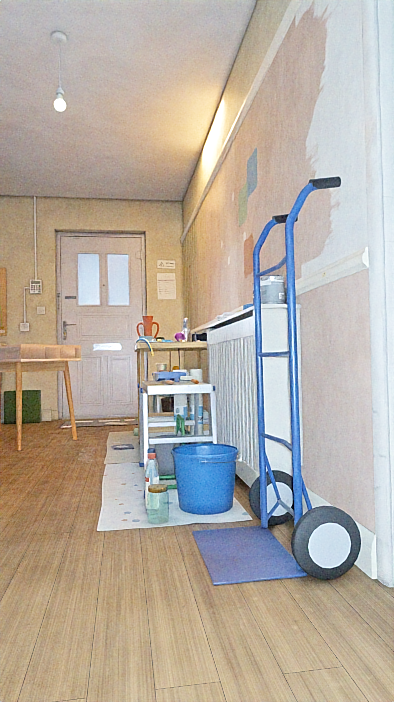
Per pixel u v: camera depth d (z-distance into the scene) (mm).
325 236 1628
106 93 3238
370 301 1331
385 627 1083
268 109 2227
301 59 1816
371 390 1343
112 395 5401
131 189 5044
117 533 1712
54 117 3540
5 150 4069
